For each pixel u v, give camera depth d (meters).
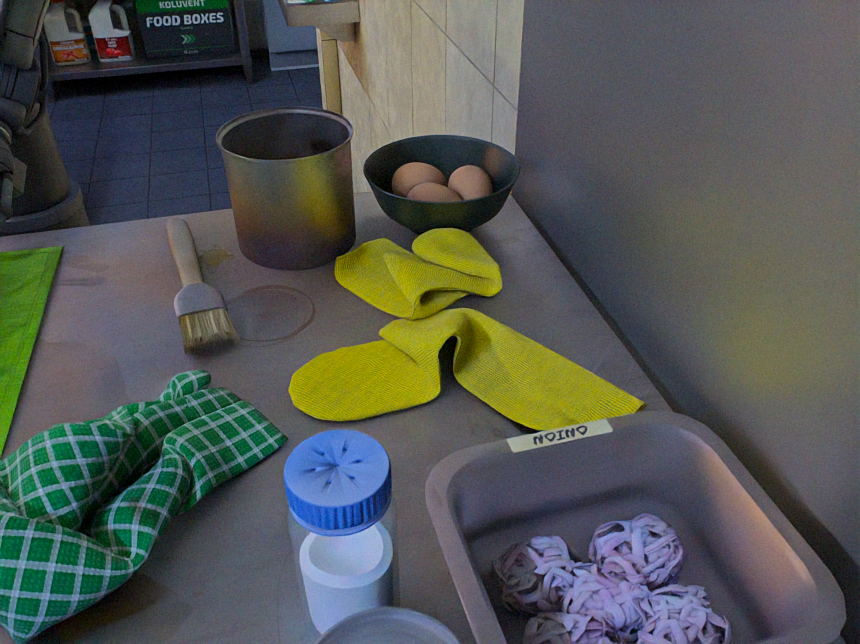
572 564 0.441
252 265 0.731
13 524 0.419
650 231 0.604
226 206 2.622
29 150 0.970
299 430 0.556
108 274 0.720
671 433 0.465
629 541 0.456
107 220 2.549
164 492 0.472
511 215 0.805
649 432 0.467
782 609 0.396
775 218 0.459
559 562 0.438
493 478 0.451
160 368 0.612
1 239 0.771
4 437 0.550
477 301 0.682
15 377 0.601
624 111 0.614
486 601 0.373
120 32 3.367
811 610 0.368
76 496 0.445
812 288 0.438
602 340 0.638
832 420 0.439
